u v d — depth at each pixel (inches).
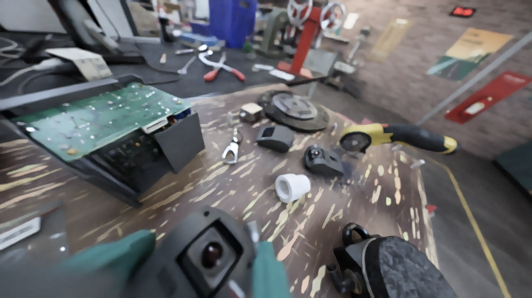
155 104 6.84
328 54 135.91
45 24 21.43
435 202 51.14
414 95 115.83
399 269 4.70
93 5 23.53
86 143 4.39
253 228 5.97
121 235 5.55
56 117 4.89
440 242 38.64
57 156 4.19
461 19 83.35
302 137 14.06
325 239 7.25
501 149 91.81
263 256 2.82
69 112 5.21
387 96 130.31
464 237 41.62
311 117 16.58
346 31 132.15
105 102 6.14
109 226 5.67
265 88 22.21
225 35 42.44
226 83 21.34
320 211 8.43
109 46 18.81
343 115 96.71
